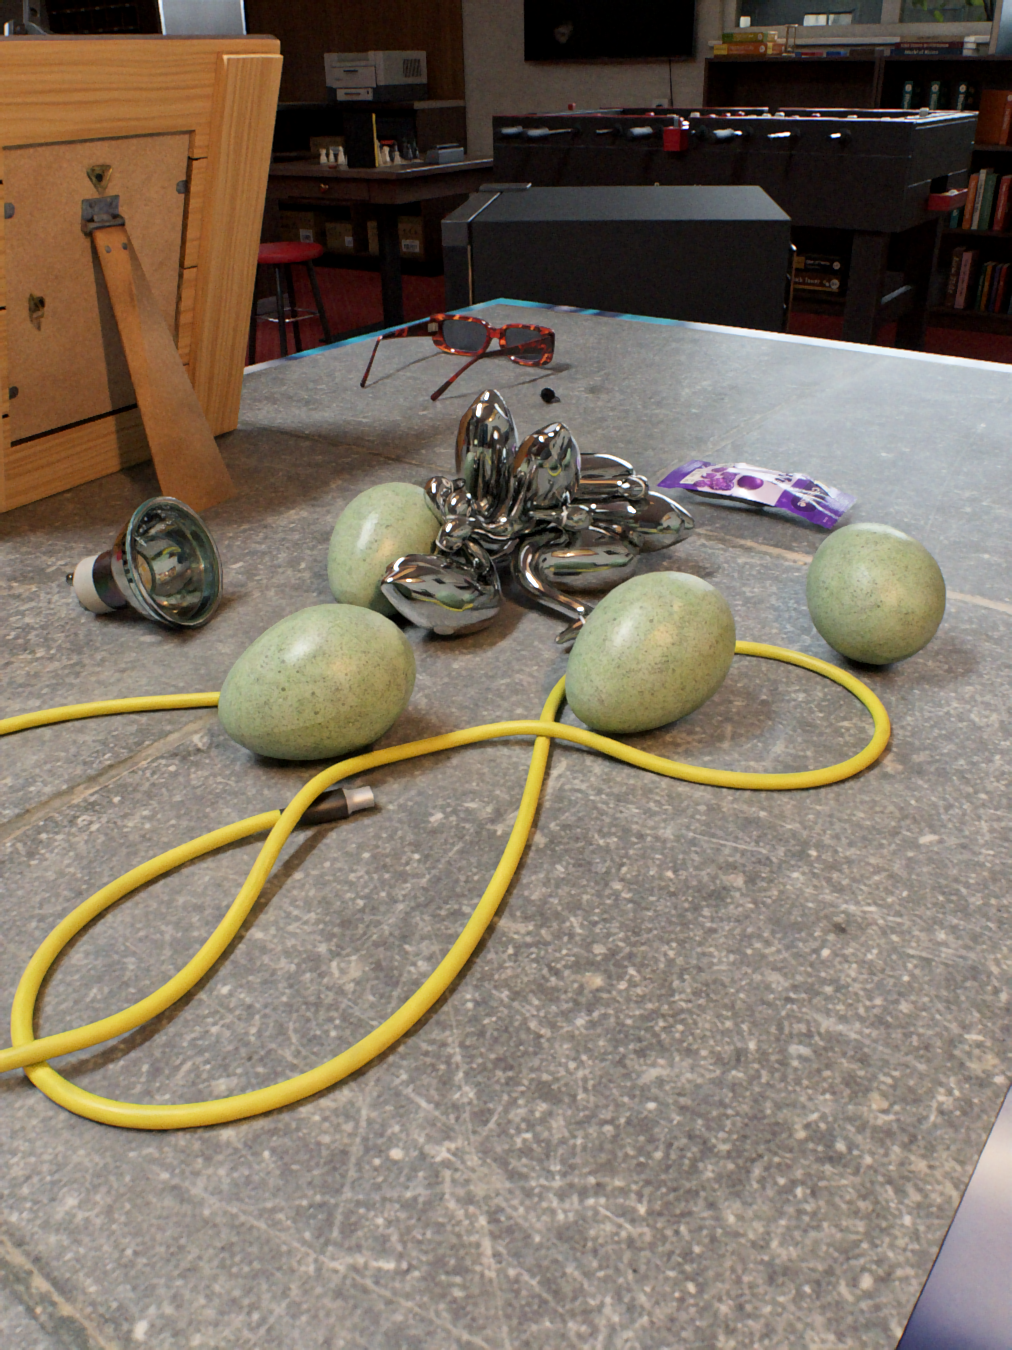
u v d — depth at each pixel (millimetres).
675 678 408
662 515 546
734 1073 290
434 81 5904
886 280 4753
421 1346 228
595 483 556
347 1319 234
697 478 657
